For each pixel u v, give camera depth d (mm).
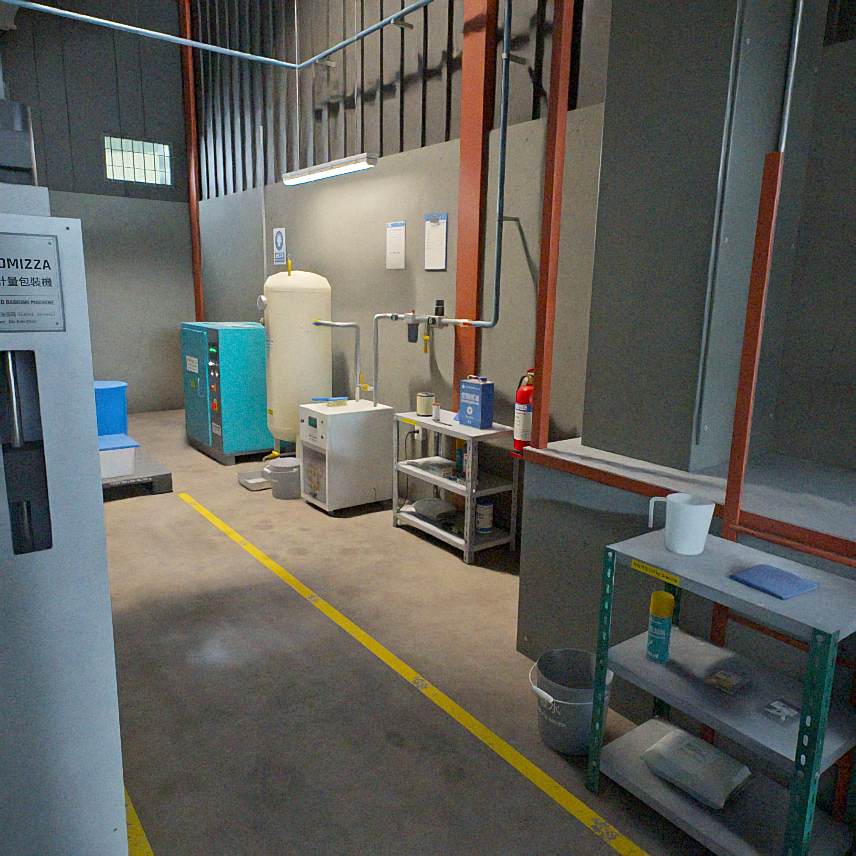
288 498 4928
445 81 4193
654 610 1998
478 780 2177
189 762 2233
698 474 2416
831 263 2551
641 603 2394
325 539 4182
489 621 3203
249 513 4623
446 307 4389
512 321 3921
